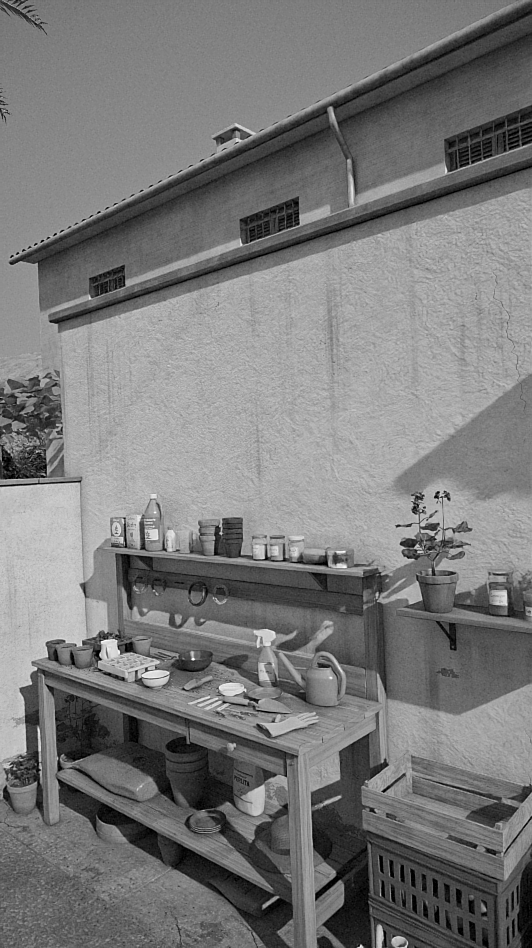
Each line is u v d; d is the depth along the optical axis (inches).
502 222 91.33
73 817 137.50
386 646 106.27
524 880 84.74
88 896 111.63
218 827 110.51
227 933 101.37
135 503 149.03
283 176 319.59
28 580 152.51
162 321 140.59
